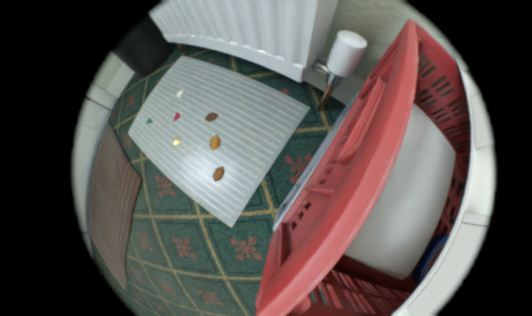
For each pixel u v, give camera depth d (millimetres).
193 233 384
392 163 56
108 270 347
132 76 432
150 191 392
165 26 203
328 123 406
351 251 171
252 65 421
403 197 176
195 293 366
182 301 360
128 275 358
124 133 408
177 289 365
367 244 172
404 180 178
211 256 379
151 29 230
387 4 83
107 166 391
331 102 411
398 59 77
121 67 319
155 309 345
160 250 377
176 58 430
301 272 53
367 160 60
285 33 169
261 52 238
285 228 173
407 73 60
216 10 146
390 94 69
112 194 383
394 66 81
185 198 391
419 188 177
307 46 183
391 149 56
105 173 389
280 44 204
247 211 389
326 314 76
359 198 55
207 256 379
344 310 87
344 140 179
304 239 74
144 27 188
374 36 169
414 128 183
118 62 277
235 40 235
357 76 293
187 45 436
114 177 385
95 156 402
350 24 173
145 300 347
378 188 55
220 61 424
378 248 171
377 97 124
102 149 394
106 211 376
